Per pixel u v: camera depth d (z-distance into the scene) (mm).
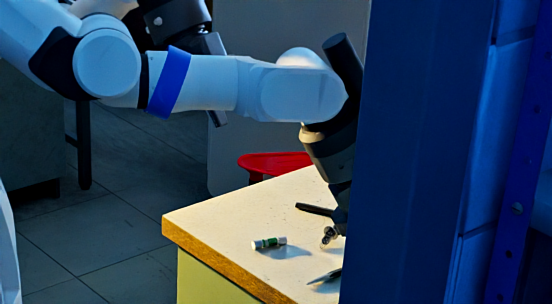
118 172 3765
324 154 1313
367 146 1002
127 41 1182
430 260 1041
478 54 952
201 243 1538
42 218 3438
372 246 1037
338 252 1525
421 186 979
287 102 1251
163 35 1455
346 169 1318
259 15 3208
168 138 4046
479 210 1045
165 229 1603
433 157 972
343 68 1291
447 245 1051
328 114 1267
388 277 1032
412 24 915
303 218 1612
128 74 1195
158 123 4173
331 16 3086
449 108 957
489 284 1067
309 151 1328
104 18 1244
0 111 3268
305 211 1632
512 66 980
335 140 1298
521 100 974
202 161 3882
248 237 1551
